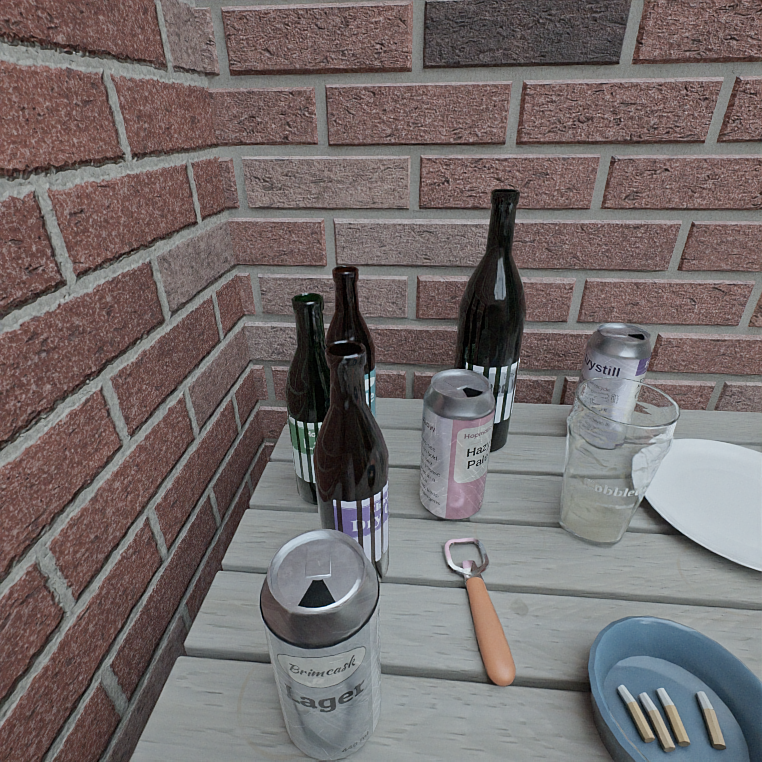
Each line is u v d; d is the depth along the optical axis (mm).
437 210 598
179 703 334
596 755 304
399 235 610
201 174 544
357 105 543
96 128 369
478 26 497
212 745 312
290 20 509
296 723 281
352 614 241
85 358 366
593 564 433
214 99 556
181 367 514
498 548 450
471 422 412
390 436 610
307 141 569
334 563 262
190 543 549
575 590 413
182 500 527
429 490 467
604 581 417
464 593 408
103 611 398
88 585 379
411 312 668
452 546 453
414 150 566
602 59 501
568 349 667
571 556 441
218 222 593
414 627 382
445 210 597
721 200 557
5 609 302
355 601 244
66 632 356
